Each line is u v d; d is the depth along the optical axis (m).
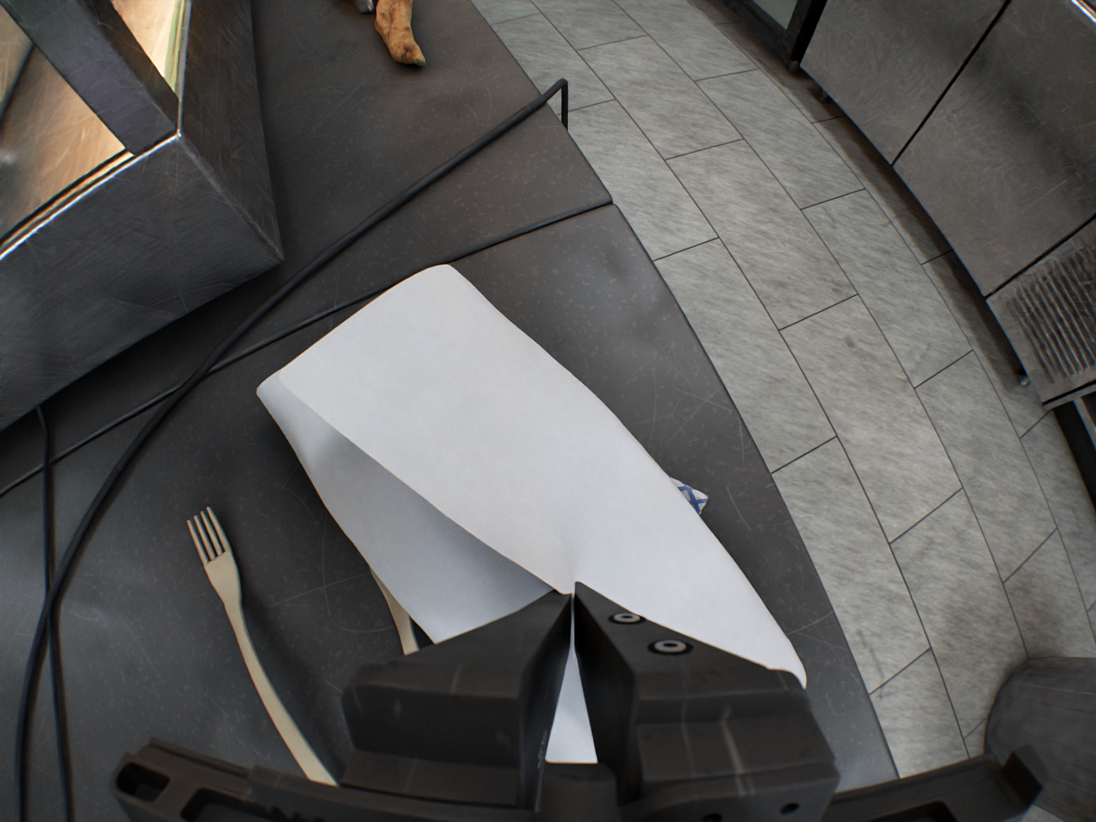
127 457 0.213
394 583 0.174
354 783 0.064
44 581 0.196
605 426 0.175
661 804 0.055
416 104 0.283
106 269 0.173
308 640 0.193
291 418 0.192
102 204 0.146
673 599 0.159
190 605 0.196
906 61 0.999
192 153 0.153
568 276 0.242
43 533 0.201
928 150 1.084
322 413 0.136
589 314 0.236
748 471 0.213
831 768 0.056
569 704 0.162
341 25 0.318
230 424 0.223
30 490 0.212
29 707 0.173
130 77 0.114
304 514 0.210
